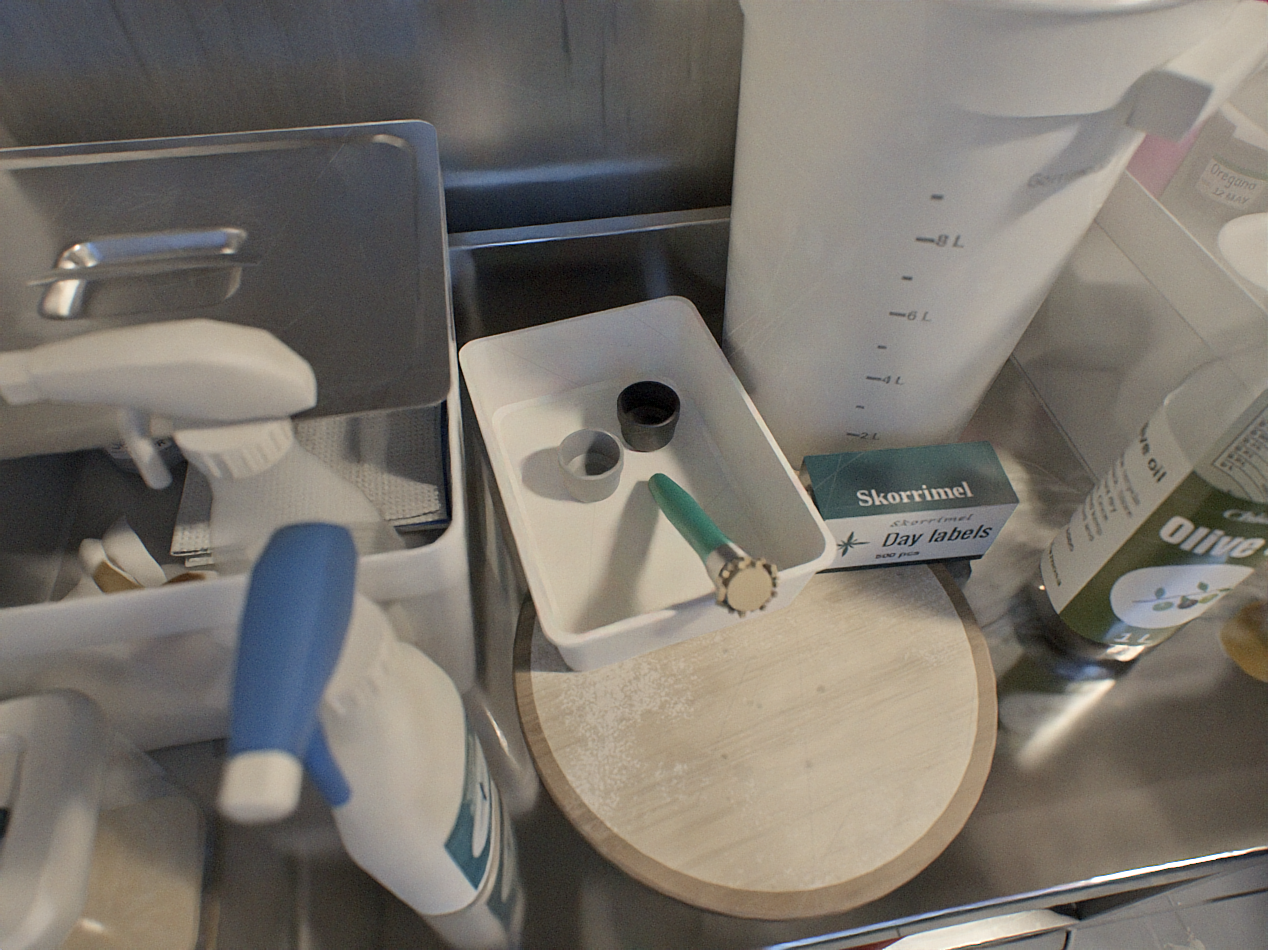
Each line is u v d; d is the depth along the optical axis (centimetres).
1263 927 118.3
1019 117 36.6
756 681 50.5
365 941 42.5
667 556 55.8
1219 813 47.0
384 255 46.2
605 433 58.1
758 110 44.4
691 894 43.2
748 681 50.5
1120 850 45.7
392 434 60.0
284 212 48.6
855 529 51.2
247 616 22.9
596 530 57.1
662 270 68.0
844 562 54.4
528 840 45.6
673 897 43.6
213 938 42.6
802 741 48.2
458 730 36.3
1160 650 53.1
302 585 23.4
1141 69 35.3
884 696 50.0
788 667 51.1
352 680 26.1
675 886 43.4
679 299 62.2
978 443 53.8
